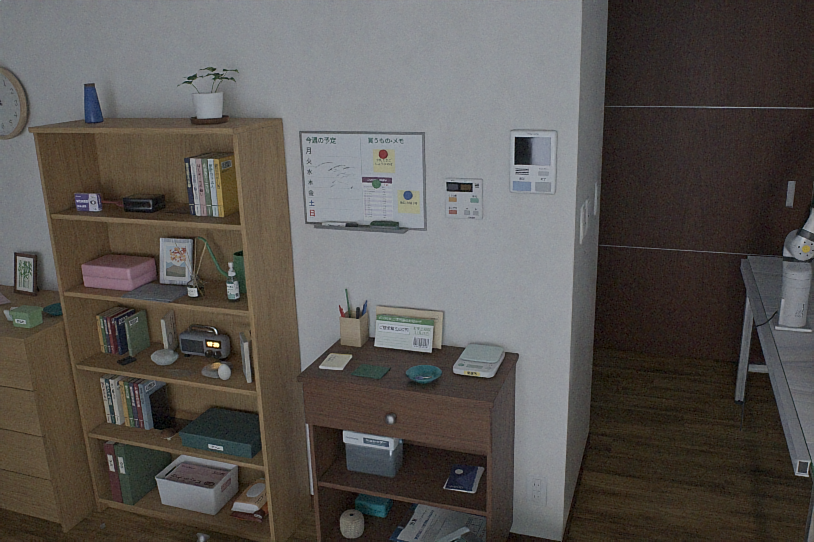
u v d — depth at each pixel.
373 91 2.334
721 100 3.714
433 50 2.234
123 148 2.692
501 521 2.395
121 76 2.634
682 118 3.800
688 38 3.686
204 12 2.454
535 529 2.580
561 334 2.349
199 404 2.910
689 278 4.012
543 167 2.196
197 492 2.730
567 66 2.118
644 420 3.476
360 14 2.278
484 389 2.170
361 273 2.529
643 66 3.794
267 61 2.427
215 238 2.665
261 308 2.417
